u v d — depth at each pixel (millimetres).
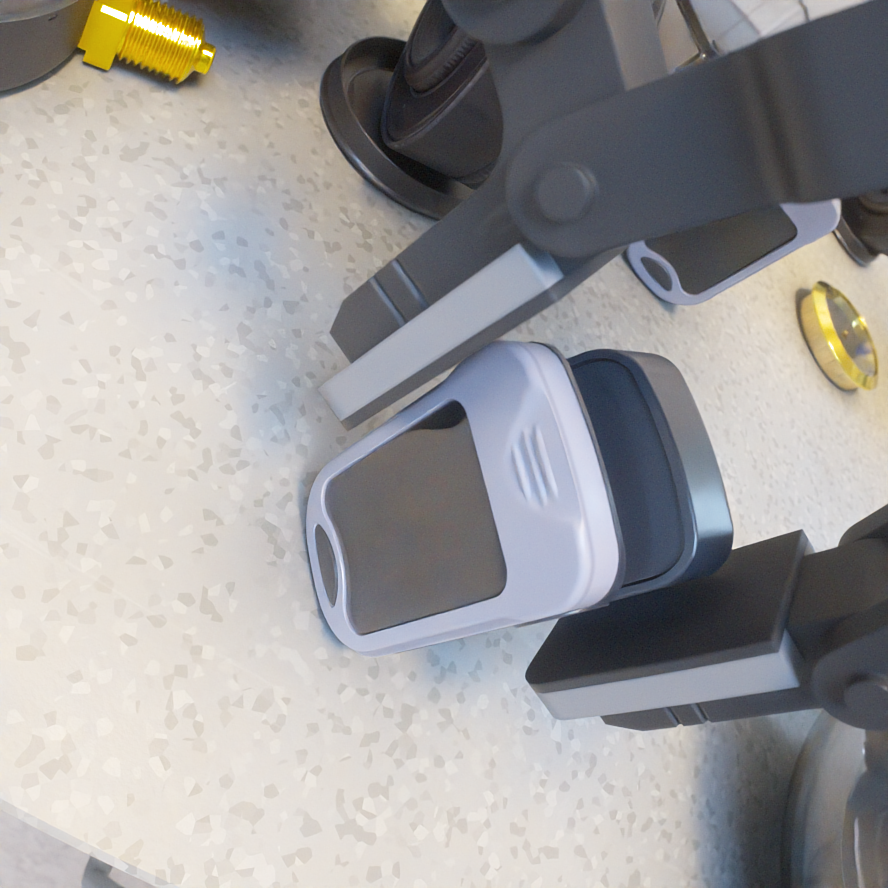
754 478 214
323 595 114
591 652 95
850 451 266
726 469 206
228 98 144
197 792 96
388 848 108
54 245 111
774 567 86
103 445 105
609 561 75
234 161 139
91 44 121
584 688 91
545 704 97
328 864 102
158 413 112
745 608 82
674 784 149
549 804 129
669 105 54
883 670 67
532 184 63
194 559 107
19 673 88
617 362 98
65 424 103
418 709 121
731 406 220
